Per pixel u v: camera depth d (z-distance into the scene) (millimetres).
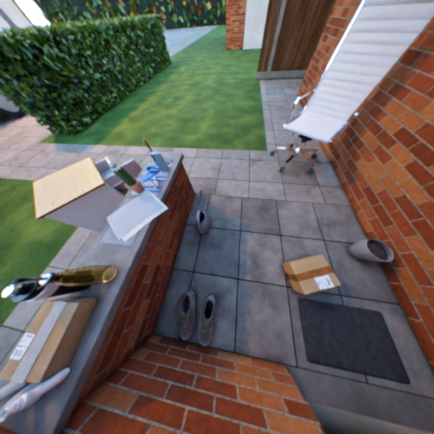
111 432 355
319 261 862
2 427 333
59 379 353
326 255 1012
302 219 1189
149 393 469
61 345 365
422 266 752
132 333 619
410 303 785
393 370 685
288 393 551
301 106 2441
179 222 1063
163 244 834
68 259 1111
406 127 885
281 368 690
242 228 1175
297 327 799
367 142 1141
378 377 677
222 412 443
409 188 840
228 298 899
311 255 1018
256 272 976
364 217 1104
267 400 507
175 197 942
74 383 365
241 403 482
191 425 396
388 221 934
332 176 1452
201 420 412
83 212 830
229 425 410
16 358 346
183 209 1123
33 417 337
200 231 987
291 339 773
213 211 1290
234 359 705
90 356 400
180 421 402
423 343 720
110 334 494
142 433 362
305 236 1102
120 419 385
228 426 407
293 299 875
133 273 586
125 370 546
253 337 787
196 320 845
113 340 511
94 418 379
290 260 1007
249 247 1079
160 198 713
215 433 385
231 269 996
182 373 571
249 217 1231
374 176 1057
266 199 1333
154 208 676
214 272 992
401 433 587
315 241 1075
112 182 893
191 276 986
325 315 819
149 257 696
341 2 1645
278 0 2430
